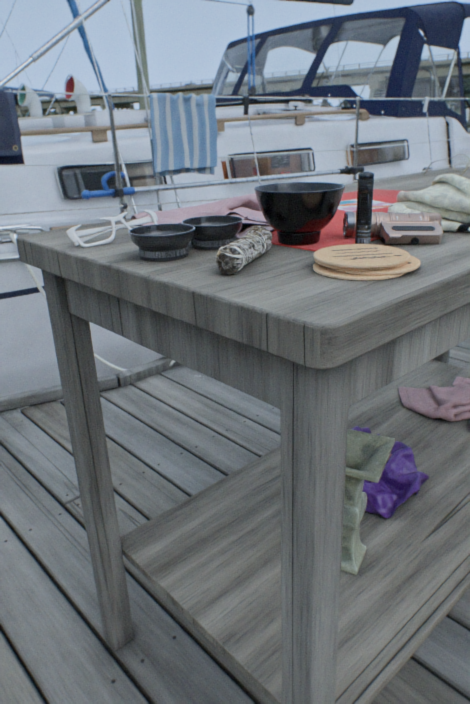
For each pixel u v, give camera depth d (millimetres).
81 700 1047
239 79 5834
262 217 814
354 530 970
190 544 1083
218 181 2984
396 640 869
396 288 514
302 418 507
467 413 1491
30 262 822
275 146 3856
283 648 644
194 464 1757
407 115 4901
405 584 972
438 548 1050
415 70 4842
